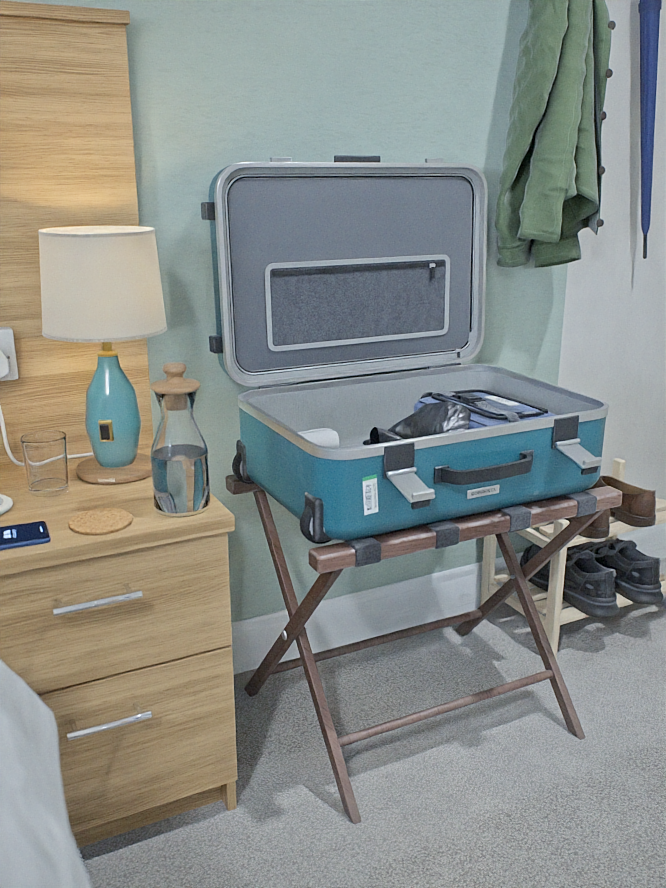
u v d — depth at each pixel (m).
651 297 2.170
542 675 1.711
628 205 2.052
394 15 1.653
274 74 1.579
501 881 1.345
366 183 1.653
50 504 1.340
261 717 1.743
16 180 1.400
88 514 1.286
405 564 2.045
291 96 1.605
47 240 1.297
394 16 1.654
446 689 1.838
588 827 1.455
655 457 2.343
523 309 1.994
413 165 1.673
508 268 1.942
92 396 1.407
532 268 1.973
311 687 1.541
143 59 1.470
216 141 1.565
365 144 1.700
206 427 1.713
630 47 1.926
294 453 1.368
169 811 1.472
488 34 1.756
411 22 1.673
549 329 2.047
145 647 1.306
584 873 1.361
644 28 1.876
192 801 1.488
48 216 1.437
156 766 1.375
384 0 1.636
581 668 1.916
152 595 1.287
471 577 2.136
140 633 1.295
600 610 1.923
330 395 1.694
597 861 1.384
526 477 1.459
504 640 2.028
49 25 1.360
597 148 1.795
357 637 2.021
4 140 1.376
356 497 1.311
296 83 1.603
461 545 2.110
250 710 1.766
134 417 1.434
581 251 2.025
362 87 1.664
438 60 1.721
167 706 1.353
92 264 1.286
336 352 1.704
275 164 1.546
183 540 1.285
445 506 1.396
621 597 2.022
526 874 1.359
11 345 1.435
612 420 2.228
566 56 1.675
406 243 1.714
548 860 1.386
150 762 1.367
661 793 1.535
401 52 1.681
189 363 1.660
